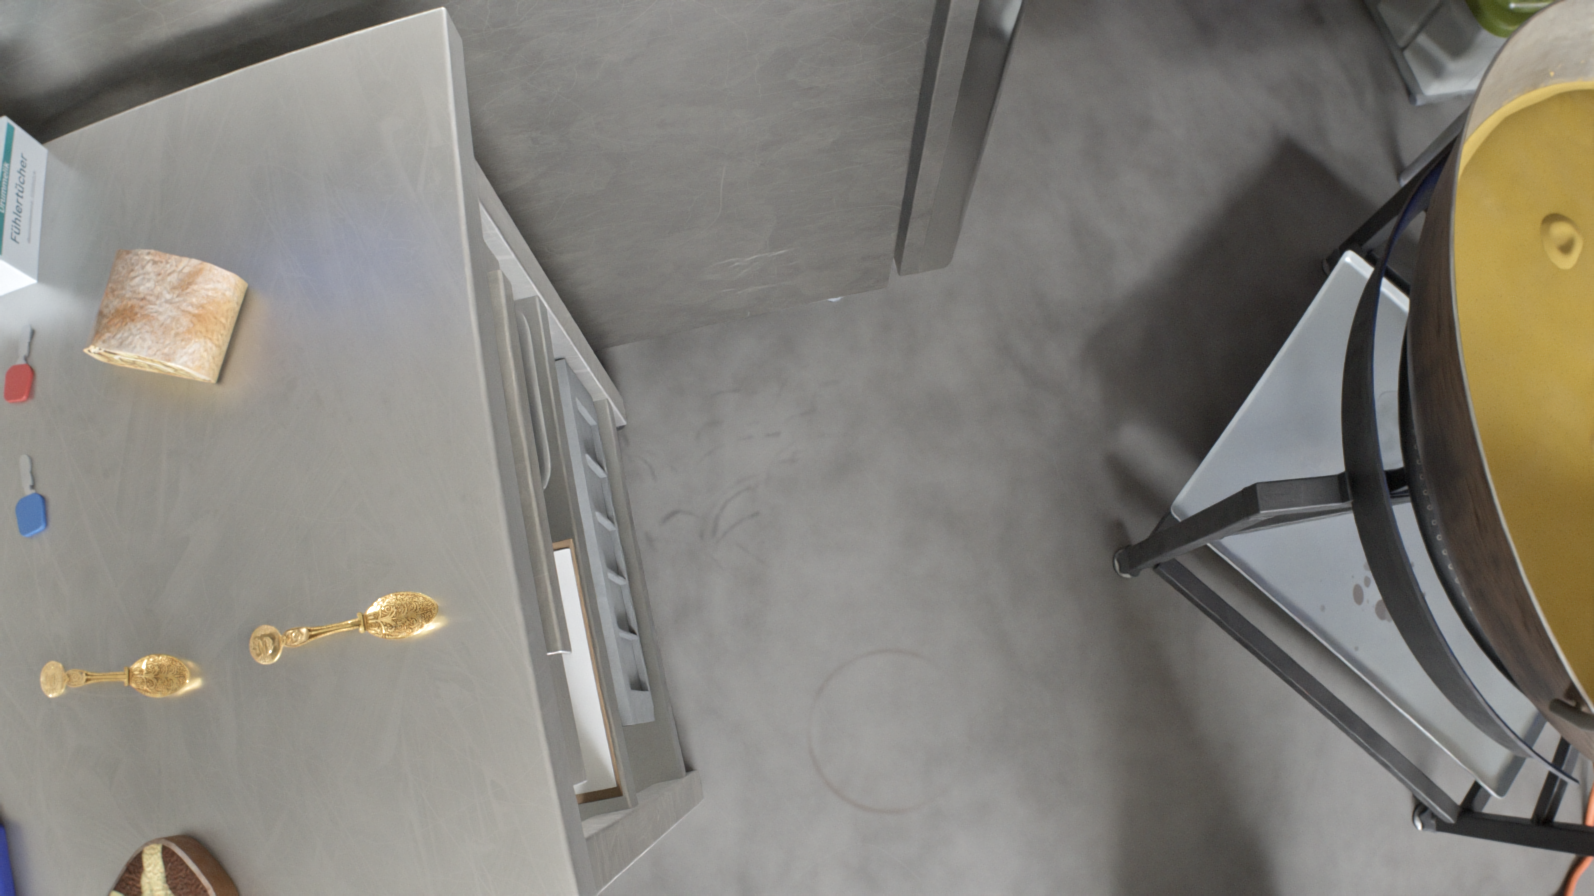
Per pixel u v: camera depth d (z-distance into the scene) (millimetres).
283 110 581
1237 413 1283
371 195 565
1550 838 971
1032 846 1287
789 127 898
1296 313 1447
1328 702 1211
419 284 551
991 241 1477
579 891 480
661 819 936
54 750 494
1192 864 1274
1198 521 1060
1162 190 1494
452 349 542
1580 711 576
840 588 1369
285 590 514
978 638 1350
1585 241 777
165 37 572
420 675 503
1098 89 1536
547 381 915
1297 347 1317
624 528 1229
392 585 514
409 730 497
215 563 517
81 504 526
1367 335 857
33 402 542
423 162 569
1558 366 750
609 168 896
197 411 537
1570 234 776
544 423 906
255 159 574
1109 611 1354
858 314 1455
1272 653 1227
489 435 531
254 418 536
